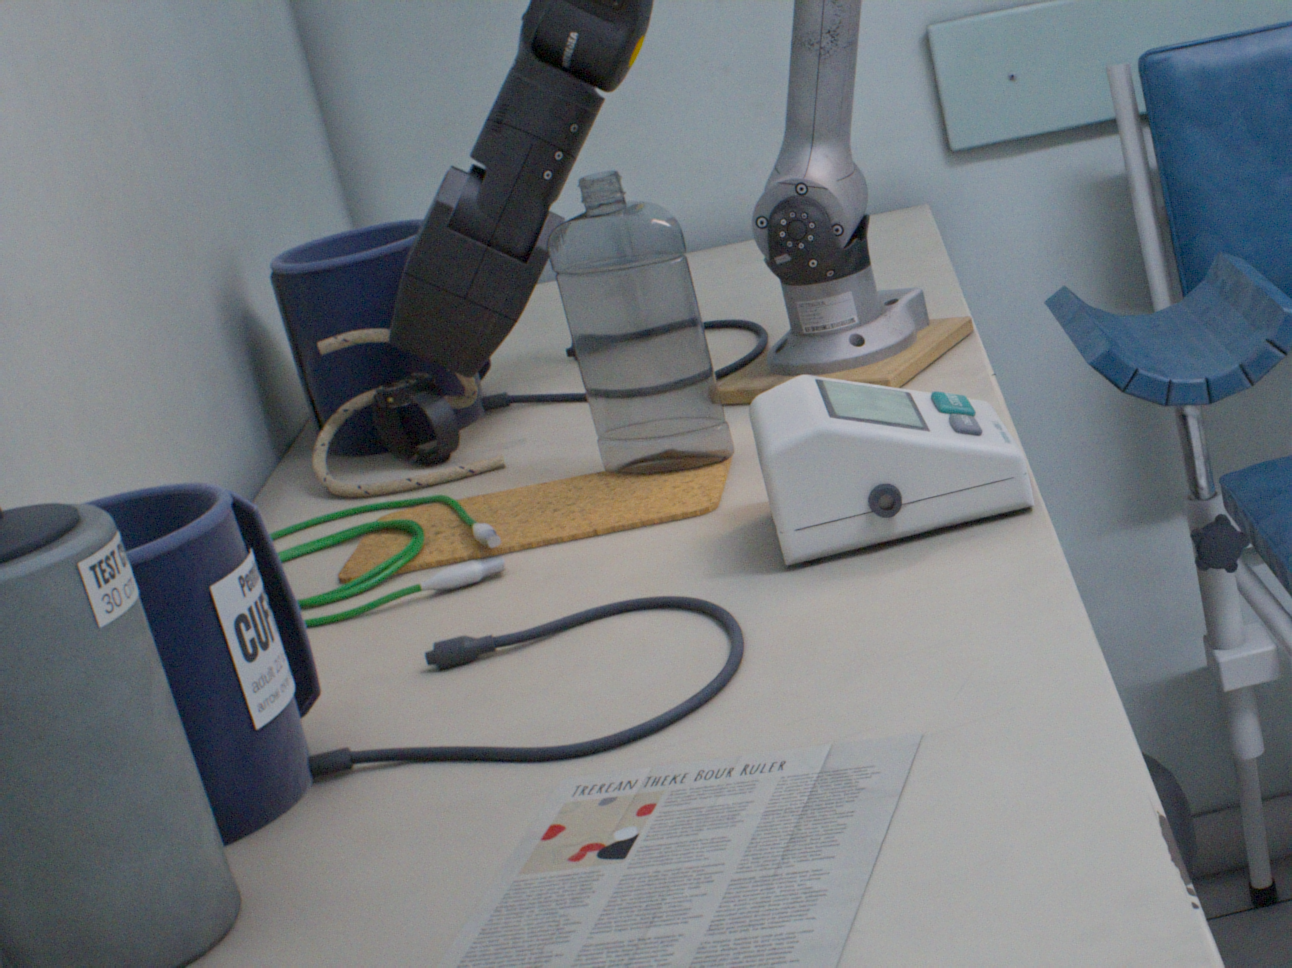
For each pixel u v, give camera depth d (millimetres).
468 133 2068
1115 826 896
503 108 1519
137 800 891
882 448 1229
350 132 2049
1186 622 2336
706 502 1368
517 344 1877
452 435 1556
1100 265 2208
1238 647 1880
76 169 1349
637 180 2107
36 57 1318
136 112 1491
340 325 1588
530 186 1525
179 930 909
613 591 1258
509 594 1284
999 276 2194
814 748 1013
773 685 1092
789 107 1547
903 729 1018
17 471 1162
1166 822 894
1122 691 2347
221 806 1015
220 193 1654
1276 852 2425
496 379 1774
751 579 1238
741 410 1566
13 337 1195
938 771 971
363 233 1680
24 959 894
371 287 1584
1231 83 2054
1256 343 1715
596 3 1508
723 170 2118
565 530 1364
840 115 1546
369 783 1062
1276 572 1950
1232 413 2277
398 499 1504
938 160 2150
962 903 859
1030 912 843
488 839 982
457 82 2052
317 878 974
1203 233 2073
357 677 1199
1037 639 1090
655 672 1133
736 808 968
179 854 909
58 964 891
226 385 1569
